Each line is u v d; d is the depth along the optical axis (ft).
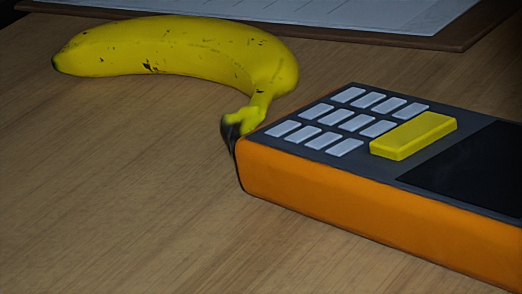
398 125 1.736
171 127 2.109
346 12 2.406
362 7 2.415
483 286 1.524
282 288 1.596
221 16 2.517
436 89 2.061
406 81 2.112
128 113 2.196
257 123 1.980
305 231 1.716
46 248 1.802
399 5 2.389
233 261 1.677
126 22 2.319
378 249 1.641
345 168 1.648
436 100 2.023
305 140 1.745
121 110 2.213
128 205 1.878
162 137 2.079
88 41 2.329
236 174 1.908
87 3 2.742
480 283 1.530
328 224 1.722
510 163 1.580
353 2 2.449
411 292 1.538
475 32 2.216
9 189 2.000
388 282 1.567
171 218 1.817
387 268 1.596
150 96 2.248
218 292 1.614
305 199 1.715
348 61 2.235
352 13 2.395
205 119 2.115
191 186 1.898
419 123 1.695
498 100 1.983
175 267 1.689
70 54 2.346
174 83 2.284
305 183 1.701
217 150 1.997
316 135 1.753
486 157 1.605
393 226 1.596
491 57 2.140
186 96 2.219
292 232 1.720
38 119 2.242
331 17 2.396
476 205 1.502
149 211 1.849
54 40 2.613
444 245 1.536
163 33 2.252
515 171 1.559
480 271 1.506
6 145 2.161
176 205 1.851
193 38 2.212
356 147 1.697
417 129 1.680
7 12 10.402
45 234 1.841
